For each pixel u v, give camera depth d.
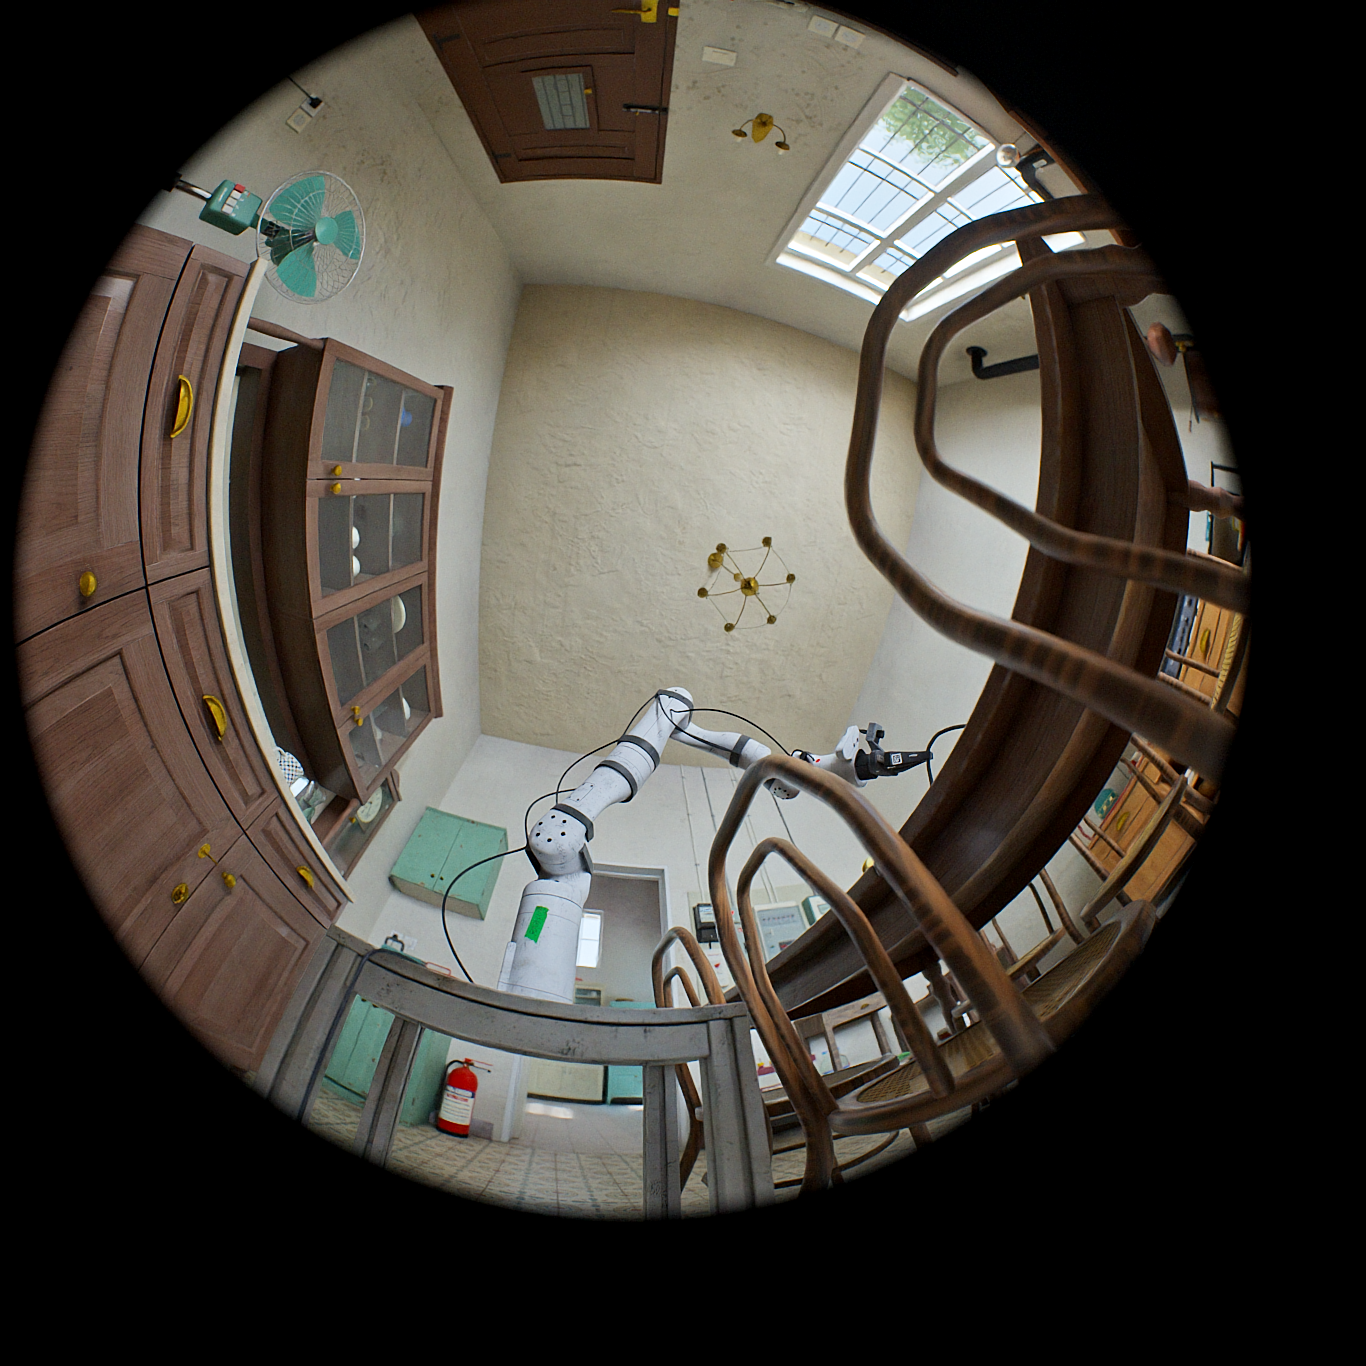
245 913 0.247
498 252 1.631
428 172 0.681
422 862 1.620
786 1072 0.125
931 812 0.256
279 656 0.844
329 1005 0.082
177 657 0.262
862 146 0.463
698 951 0.426
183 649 0.279
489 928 1.500
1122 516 0.101
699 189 1.037
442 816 2.029
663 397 2.512
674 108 0.509
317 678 0.859
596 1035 0.143
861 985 0.481
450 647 2.505
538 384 2.477
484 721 3.335
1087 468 0.138
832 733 3.383
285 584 0.771
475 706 3.168
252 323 0.330
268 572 0.760
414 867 1.563
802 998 0.326
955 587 2.146
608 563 2.883
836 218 1.017
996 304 0.106
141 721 0.163
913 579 0.215
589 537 2.825
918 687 2.412
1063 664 0.094
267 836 0.414
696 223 1.332
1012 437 1.473
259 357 0.504
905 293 0.192
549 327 2.336
